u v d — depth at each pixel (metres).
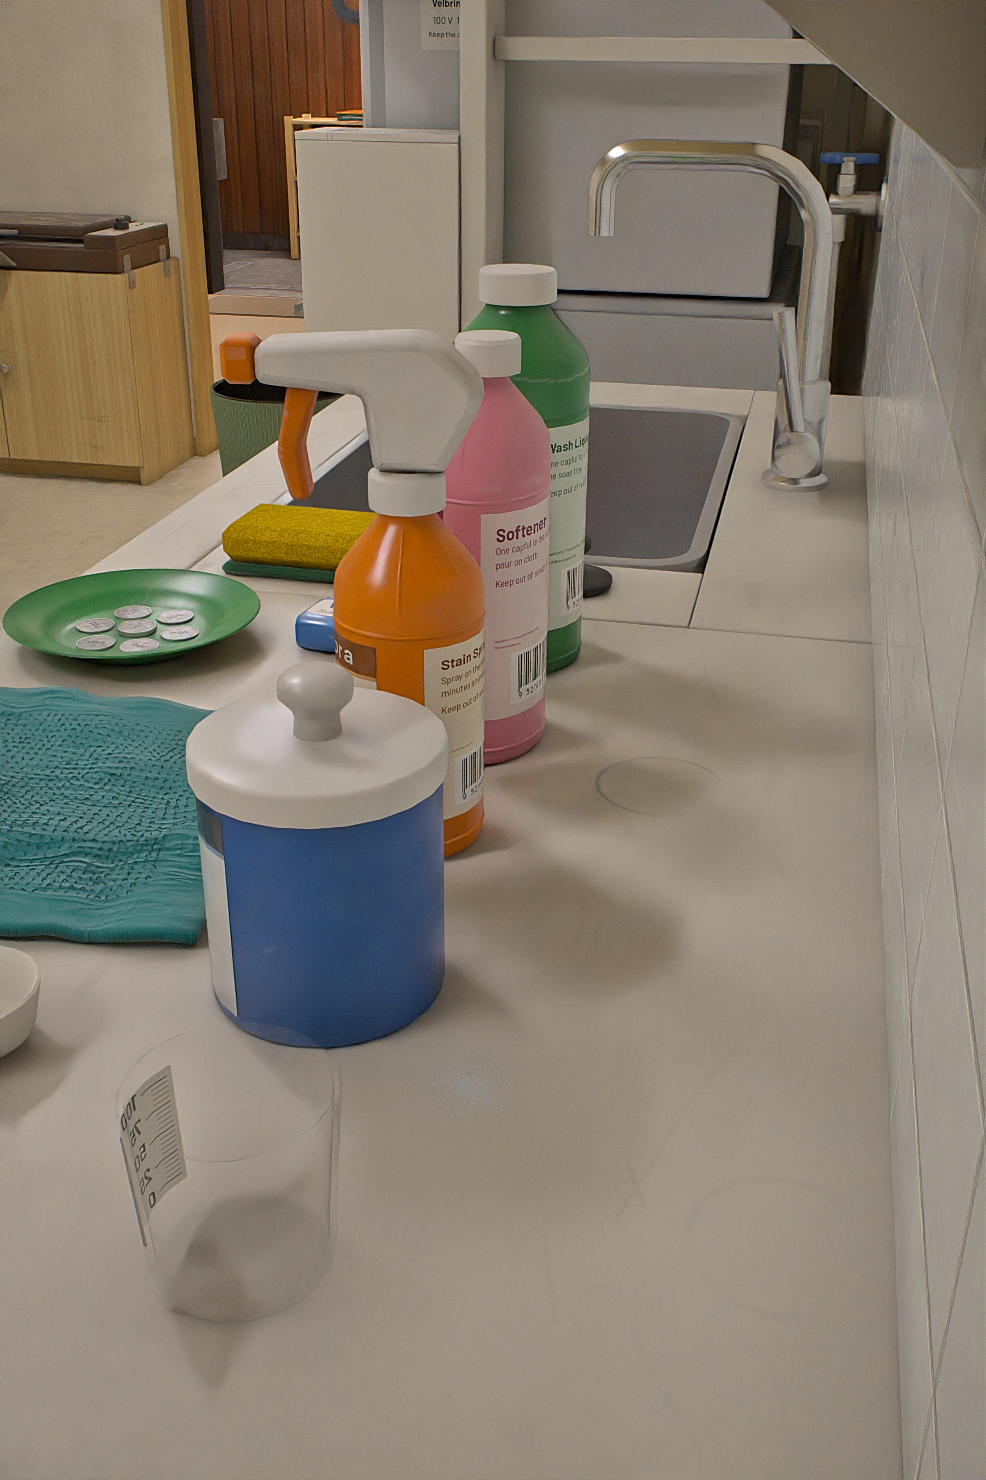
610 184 1.120
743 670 0.834
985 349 0.435
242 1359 0.394
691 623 0.903
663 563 1.000
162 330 4.248
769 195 1.671
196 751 0.497
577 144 1.692
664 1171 0.461
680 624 0.900
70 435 4.210
